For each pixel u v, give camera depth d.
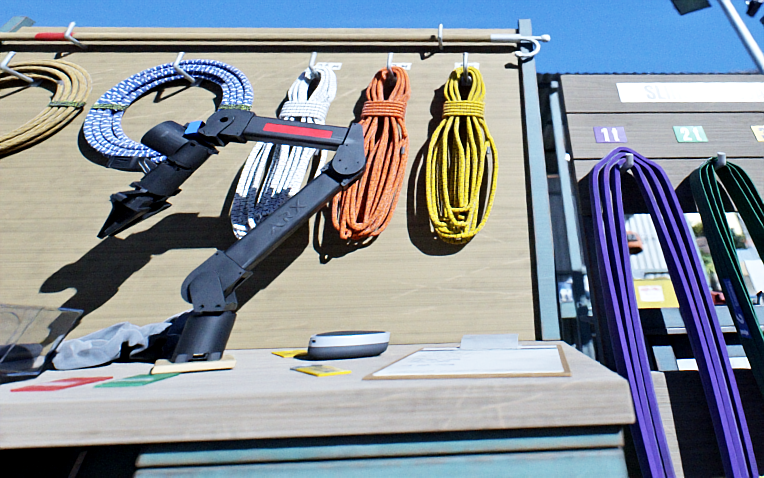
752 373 0.741
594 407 0.433
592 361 0.566
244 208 0.928
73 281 0.850
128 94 1.145
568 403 0.435
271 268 0.880
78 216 0.939
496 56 1.325
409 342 0.799
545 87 3.504
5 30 1.308
